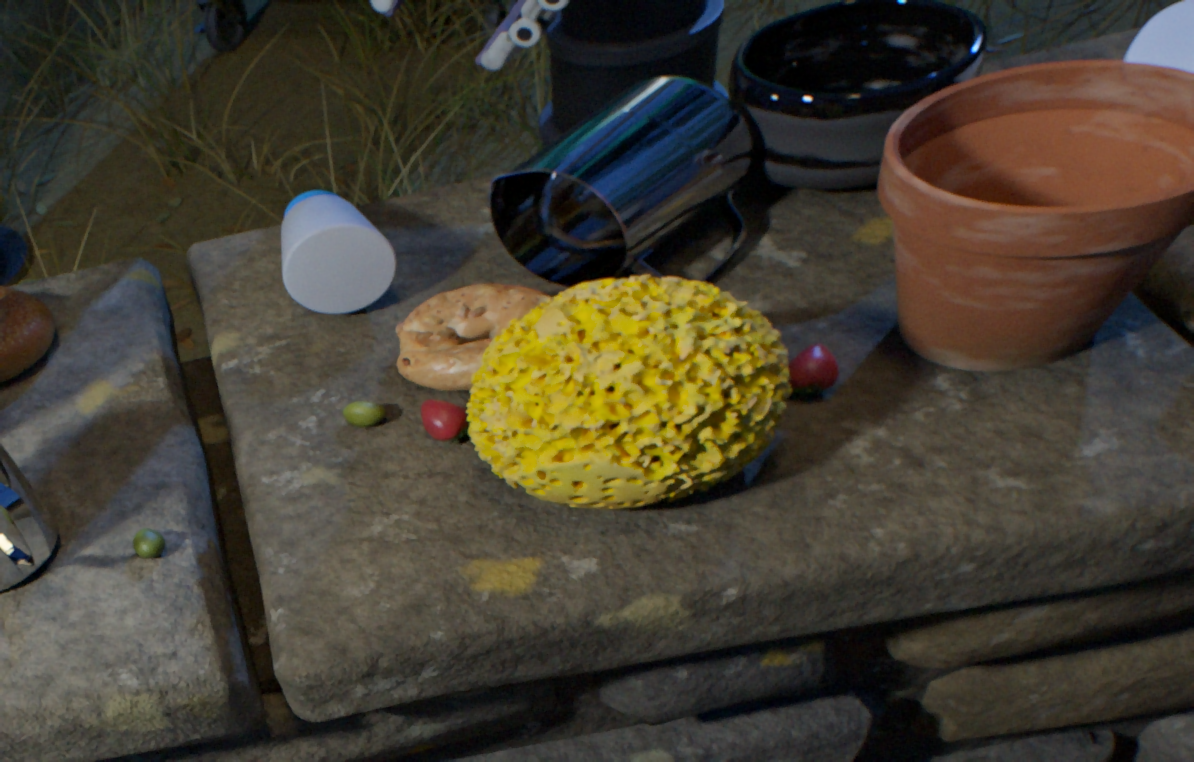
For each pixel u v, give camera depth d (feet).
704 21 3.612
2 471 2.076
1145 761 2.921
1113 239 1.732
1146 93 1.864
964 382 2.067
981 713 2.588
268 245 2.708
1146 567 1.969
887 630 2.364
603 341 1.809
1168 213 1.703
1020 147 1.982
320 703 2.118
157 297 2.743
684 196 2.247
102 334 2.648
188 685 2.062
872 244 2.306
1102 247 1.746
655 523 2.032
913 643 2.328
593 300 1.868
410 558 2.098
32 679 2.118
